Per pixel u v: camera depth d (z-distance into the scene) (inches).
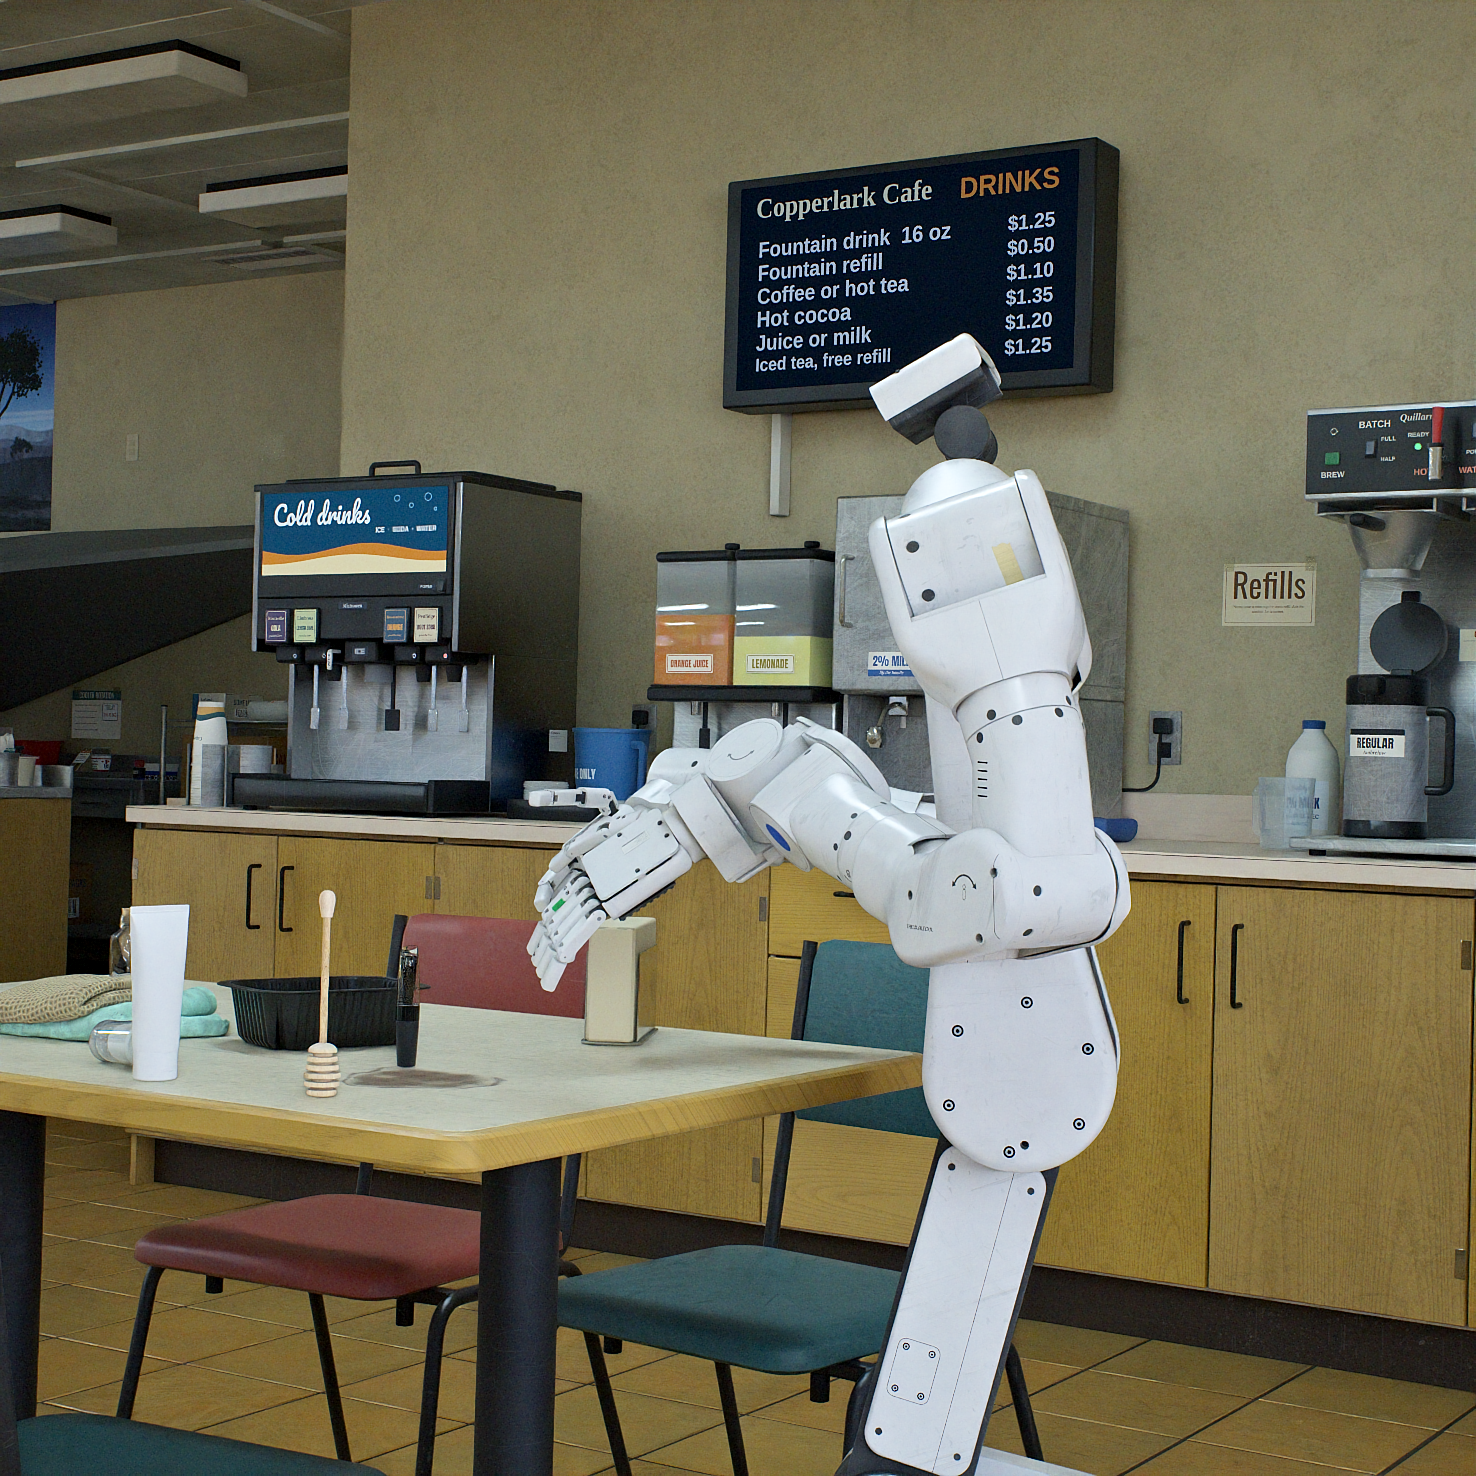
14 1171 107.07
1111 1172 178.16
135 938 85.52
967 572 73.02
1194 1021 175.01
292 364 403.02
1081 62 213.06
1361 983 168.64
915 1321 81.44
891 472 222.19
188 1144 231.39
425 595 217.70
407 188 253.17
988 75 217.82
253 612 228.70
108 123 308.53
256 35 268.64
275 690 403.58
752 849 83.82
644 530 236.53
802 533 227.06
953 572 73.07
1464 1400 165.04
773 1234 121.61
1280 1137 171.48
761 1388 162.63
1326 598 200.41
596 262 240.21
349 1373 163.83
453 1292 114.81
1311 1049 170.42
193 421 414.66
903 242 213.42
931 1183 81.72
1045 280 206.12
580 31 241.80
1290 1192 171.02
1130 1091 177.49
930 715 81.71
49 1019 96.40
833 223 217.22
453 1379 162.94
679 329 234.84
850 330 216.07
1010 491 73.42
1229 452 205.10
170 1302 183.40
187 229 370.16
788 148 228.74
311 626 224.40
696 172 234.16
